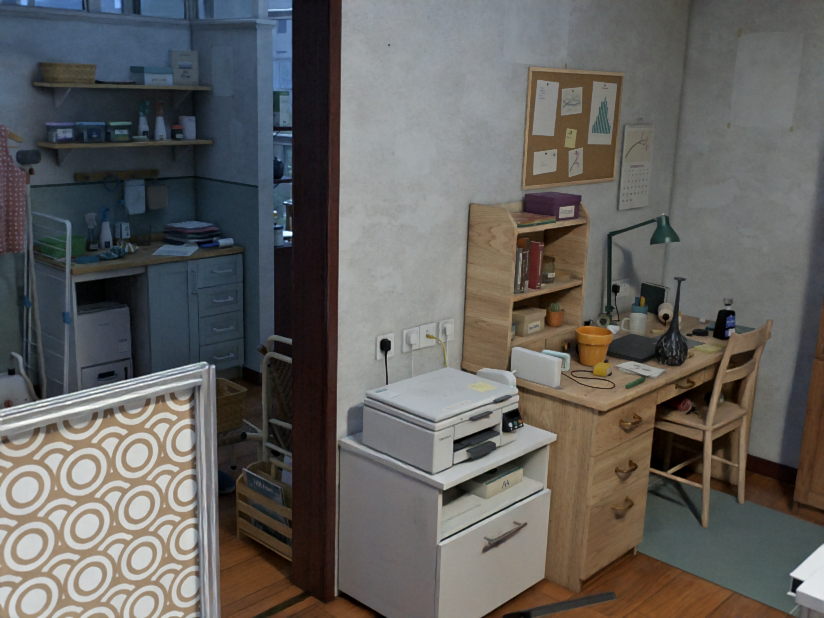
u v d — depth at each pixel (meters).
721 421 3.778
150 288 4.896
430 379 3.101
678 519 3.866
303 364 3.034
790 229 4.095
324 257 2.874
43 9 4.669
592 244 4.019
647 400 3.348
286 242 5.497
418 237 3.171
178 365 5.129
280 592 3.224
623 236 4.203
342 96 2.793
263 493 3.427
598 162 3.918
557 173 3.708
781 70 4.014
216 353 5.307
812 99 3.943
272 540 3.422
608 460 3.214
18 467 1.455
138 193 5.280
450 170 3.227
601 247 4.079
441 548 2.807
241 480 3.538
